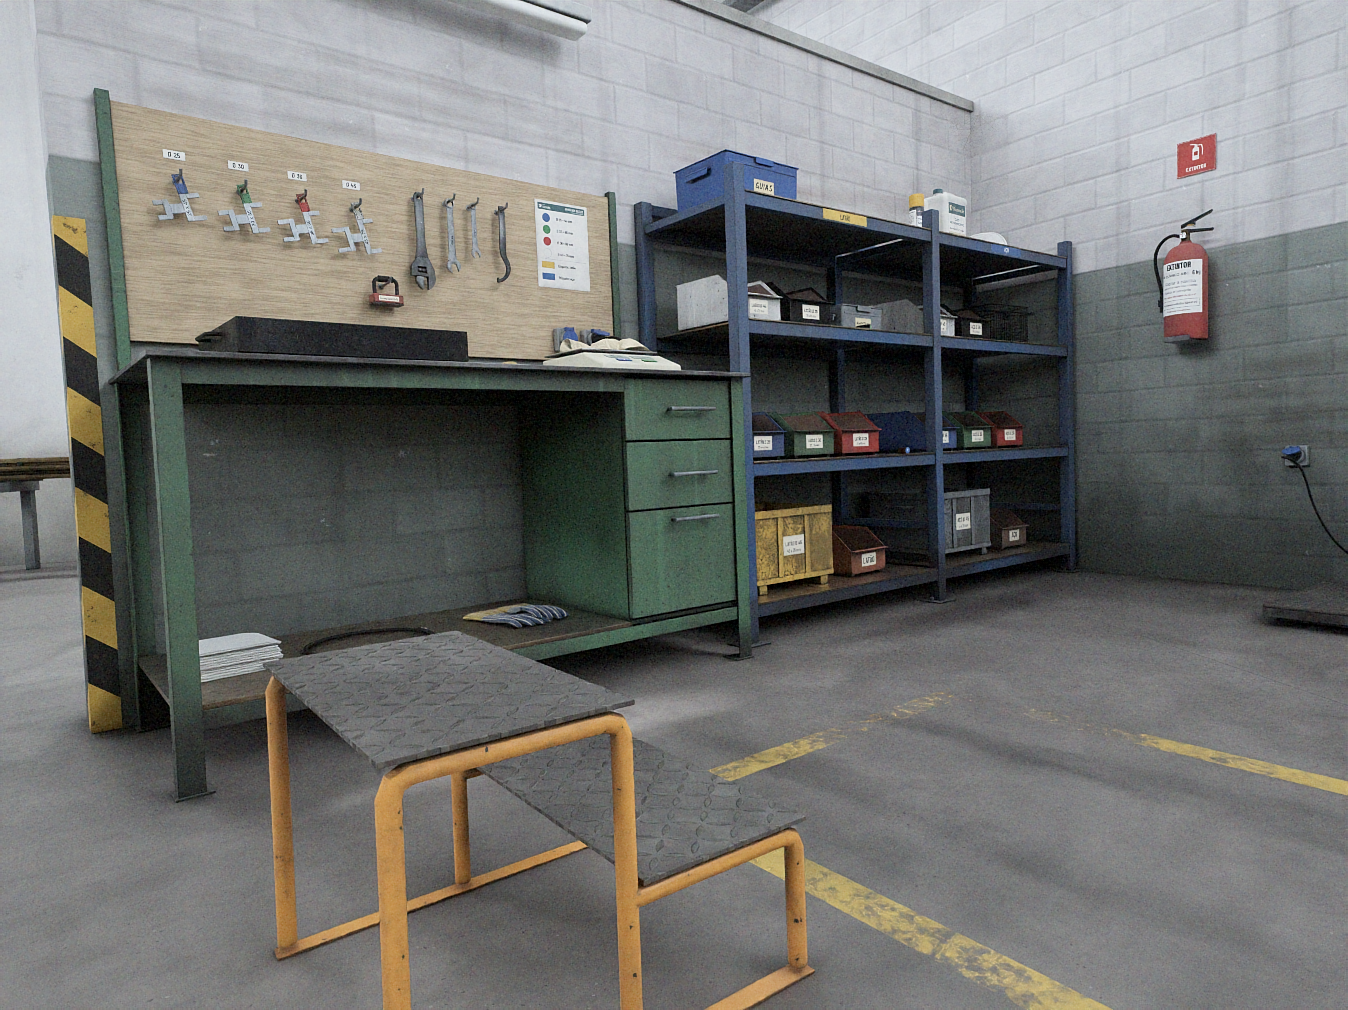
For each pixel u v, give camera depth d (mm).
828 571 3223
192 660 1734
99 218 2190
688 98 3364
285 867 1163
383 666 1109
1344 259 3356
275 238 2417
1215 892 1248
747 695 2287
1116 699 2151
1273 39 3499
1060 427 4167
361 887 1345
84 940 1238
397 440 2665
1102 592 3606
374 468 2622
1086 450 4165
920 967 1089
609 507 2480
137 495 2221
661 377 2544
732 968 1098
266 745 2041
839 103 3912
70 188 2153
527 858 1406
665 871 947
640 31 3217
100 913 1310
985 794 1603
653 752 1318
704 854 983
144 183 2226
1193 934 1147
